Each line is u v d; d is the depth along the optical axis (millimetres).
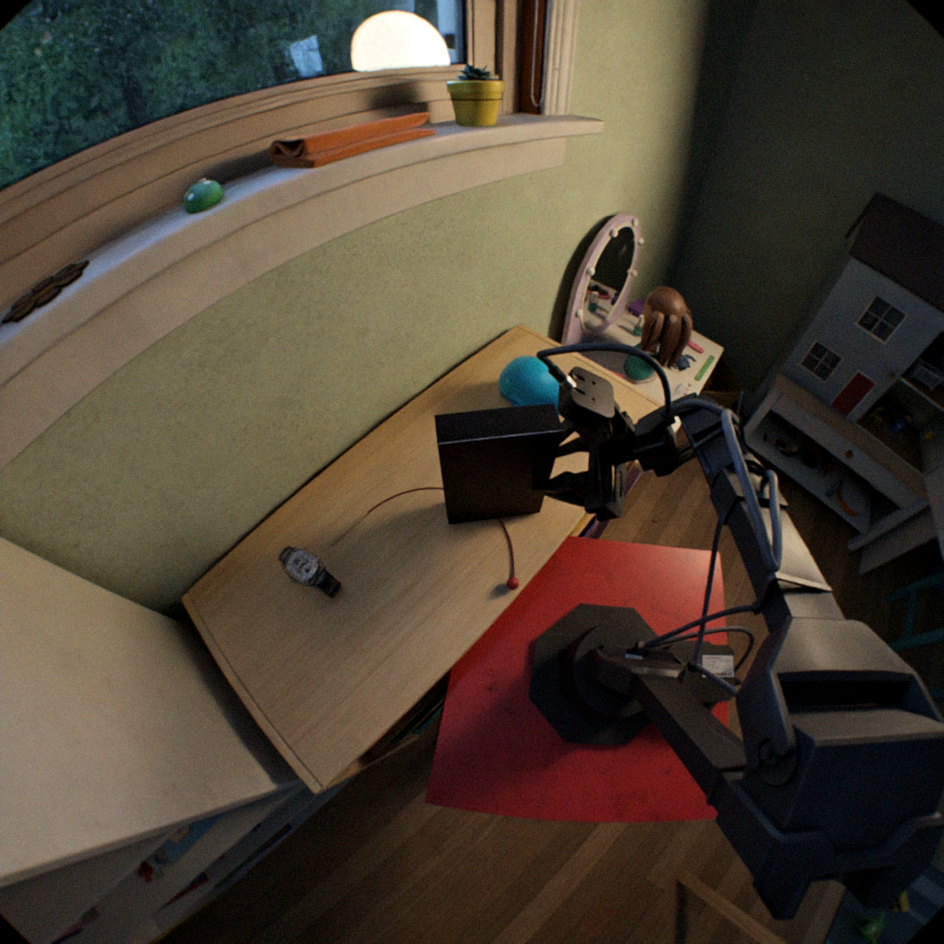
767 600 167
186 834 371
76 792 138
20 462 225
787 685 116
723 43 657
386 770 982
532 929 686
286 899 716
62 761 146
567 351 291
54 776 133
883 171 719
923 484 927
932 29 391
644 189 868
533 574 488
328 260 394
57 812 118
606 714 392
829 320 964
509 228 592
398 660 429
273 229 307
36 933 122
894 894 63
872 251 745
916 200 693
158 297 259
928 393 825
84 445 276
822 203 941
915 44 440
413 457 592
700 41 582
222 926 638
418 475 574
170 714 294
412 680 416
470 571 492
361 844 841
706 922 637
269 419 466
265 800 424
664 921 660
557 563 586
